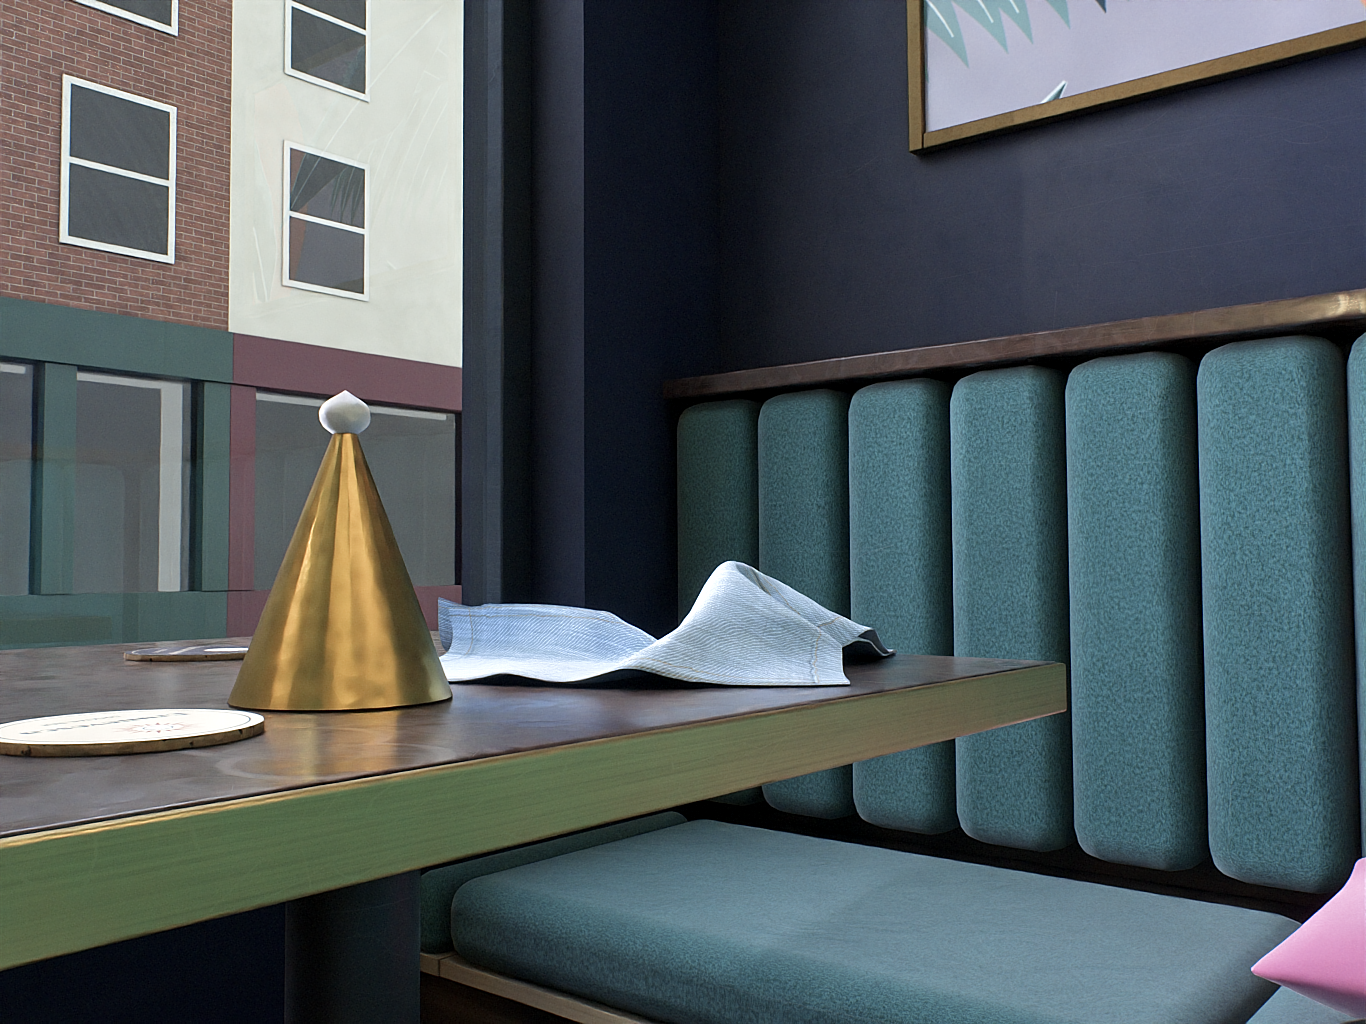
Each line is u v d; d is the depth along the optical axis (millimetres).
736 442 1666
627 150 1714
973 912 1187
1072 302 1512
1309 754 1195
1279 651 1215
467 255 1653
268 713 508
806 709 532
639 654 605
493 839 391
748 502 1661
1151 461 1302
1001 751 1399
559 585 1647
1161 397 1301
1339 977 800
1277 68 1369
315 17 1481
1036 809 1373
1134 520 1311
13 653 872
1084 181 1507
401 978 725
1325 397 1205
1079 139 1513
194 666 749
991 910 1193
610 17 1696
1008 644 1398
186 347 1338
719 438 1678
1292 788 1203
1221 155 1404
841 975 1022
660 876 1330
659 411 1748
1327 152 1333
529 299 1698
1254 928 1130
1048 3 1531
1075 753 1354
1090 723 1336
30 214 1216
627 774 441
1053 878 1313
